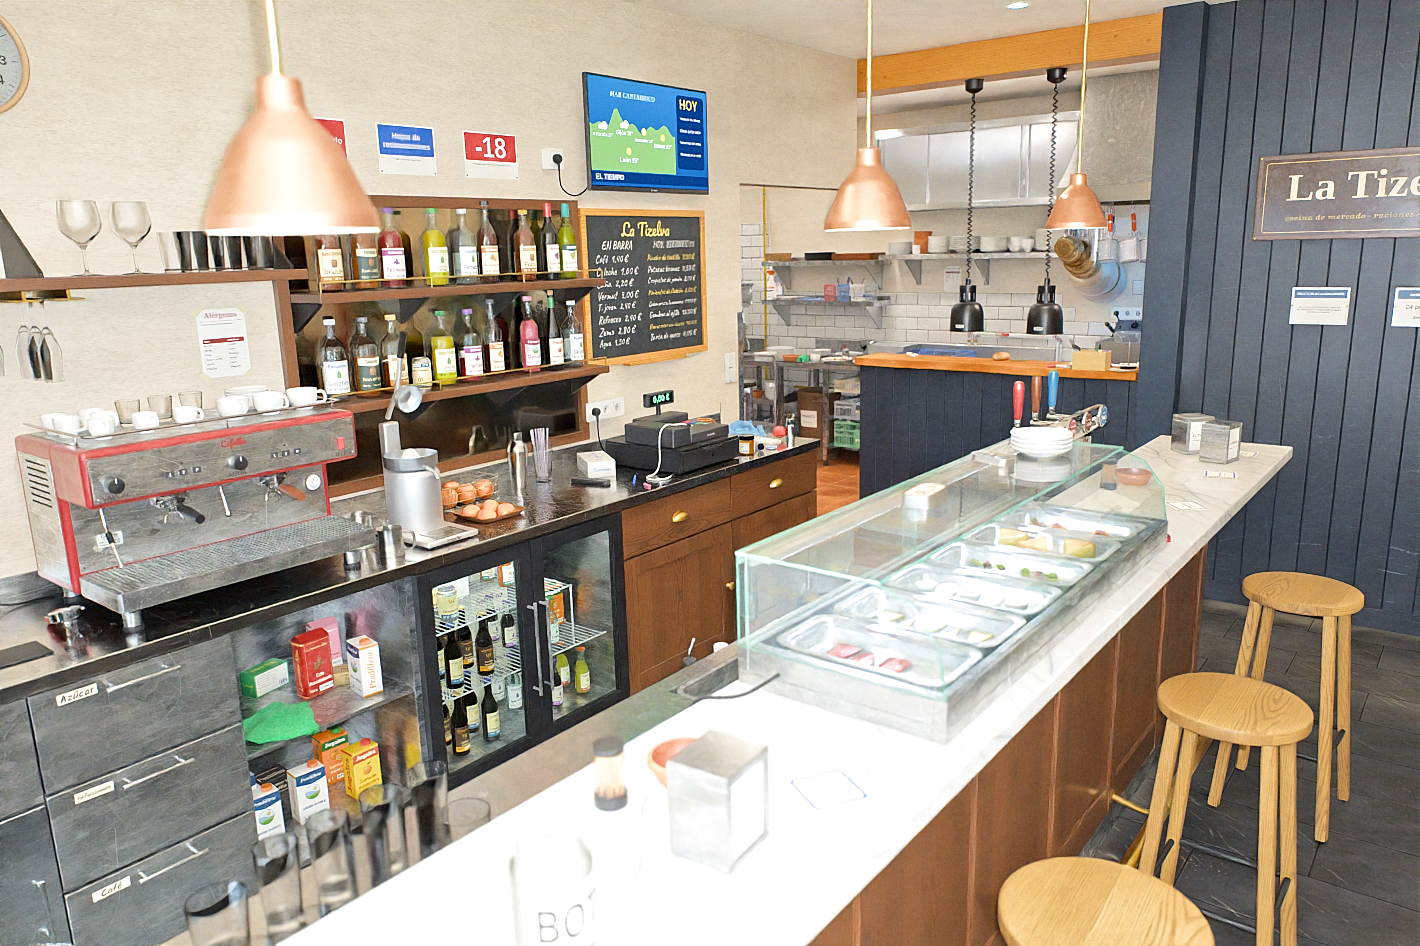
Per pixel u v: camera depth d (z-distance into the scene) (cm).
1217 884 287.5
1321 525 474.8
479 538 326.4
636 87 430.8
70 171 273.8
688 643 420.1
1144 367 501.6
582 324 427.6
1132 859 265.9
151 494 252.0
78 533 256.6
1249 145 464.1
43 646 242.3
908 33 510.5
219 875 267.8
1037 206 760.7
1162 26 468.2
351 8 332.3
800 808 132.5
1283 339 470.2
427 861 123.1
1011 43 523.8
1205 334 490.8
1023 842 246.4
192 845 261.0
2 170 261.6
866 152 190.5
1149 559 227.1
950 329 579.2
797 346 919.7
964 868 216.9
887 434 612.2
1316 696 402.2
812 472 480.2
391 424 331.3
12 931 230.0
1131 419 520.2
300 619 342.0
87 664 234.0
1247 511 493.8
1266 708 232.9
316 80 325.7
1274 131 457.0
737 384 525.3
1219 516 265.1
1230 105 465.9
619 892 116.2
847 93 575.9
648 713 204.7
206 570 259.4
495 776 181.6
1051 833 260.4
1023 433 237.6
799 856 122.1
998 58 529.4
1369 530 463.0
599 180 420.0
